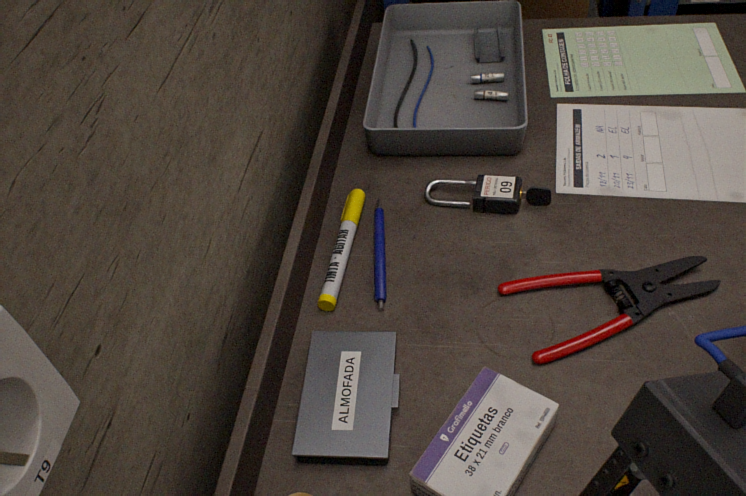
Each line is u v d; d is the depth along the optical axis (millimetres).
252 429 493
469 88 809
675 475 254
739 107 740
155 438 457
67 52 348
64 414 266
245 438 480
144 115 428
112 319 399
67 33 348
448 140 713
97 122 377
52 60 336
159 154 449
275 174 698
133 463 429
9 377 235
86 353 374
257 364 519
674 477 254
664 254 615
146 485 446
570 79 805
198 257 516
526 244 639
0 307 230
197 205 511
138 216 425
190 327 506
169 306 471
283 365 565
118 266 403
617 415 515
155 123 443
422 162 733
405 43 890
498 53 849
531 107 777
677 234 629
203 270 526
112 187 394
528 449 472
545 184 691
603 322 572
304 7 786
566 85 798
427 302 606
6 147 306
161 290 458
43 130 331
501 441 478
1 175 304
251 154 625
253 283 642
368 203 699
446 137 710
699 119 733
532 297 597
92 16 369
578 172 697
